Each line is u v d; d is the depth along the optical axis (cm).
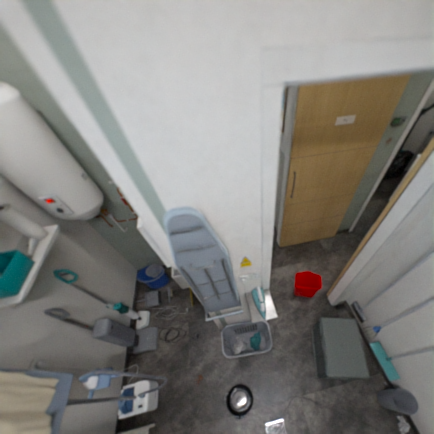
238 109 55.1
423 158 101.4
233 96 52.4
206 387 198.5
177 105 51.4
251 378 201.8
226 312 183.5
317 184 217.3
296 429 177.4
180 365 211.0
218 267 108.3
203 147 61.2
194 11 39.8
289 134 175.6
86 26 38.3
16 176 117.8
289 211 242.1
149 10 38.5
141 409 169.9
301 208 242.5
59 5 35.9
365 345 216.7
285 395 192.5
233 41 44.3
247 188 77.1
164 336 229.4
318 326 201.0
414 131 371.2
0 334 109.7
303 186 215.2
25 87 115.6
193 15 40.1
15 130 104.8
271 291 258.9
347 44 48.2
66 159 129.6
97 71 43.4
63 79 43.3
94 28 38.7
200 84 49.0
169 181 67.7
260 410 186.3
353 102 157.2
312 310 242.0
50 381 102.2
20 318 121.1
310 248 299.2
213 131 58.2
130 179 64.2
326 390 193.8
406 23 48.3
